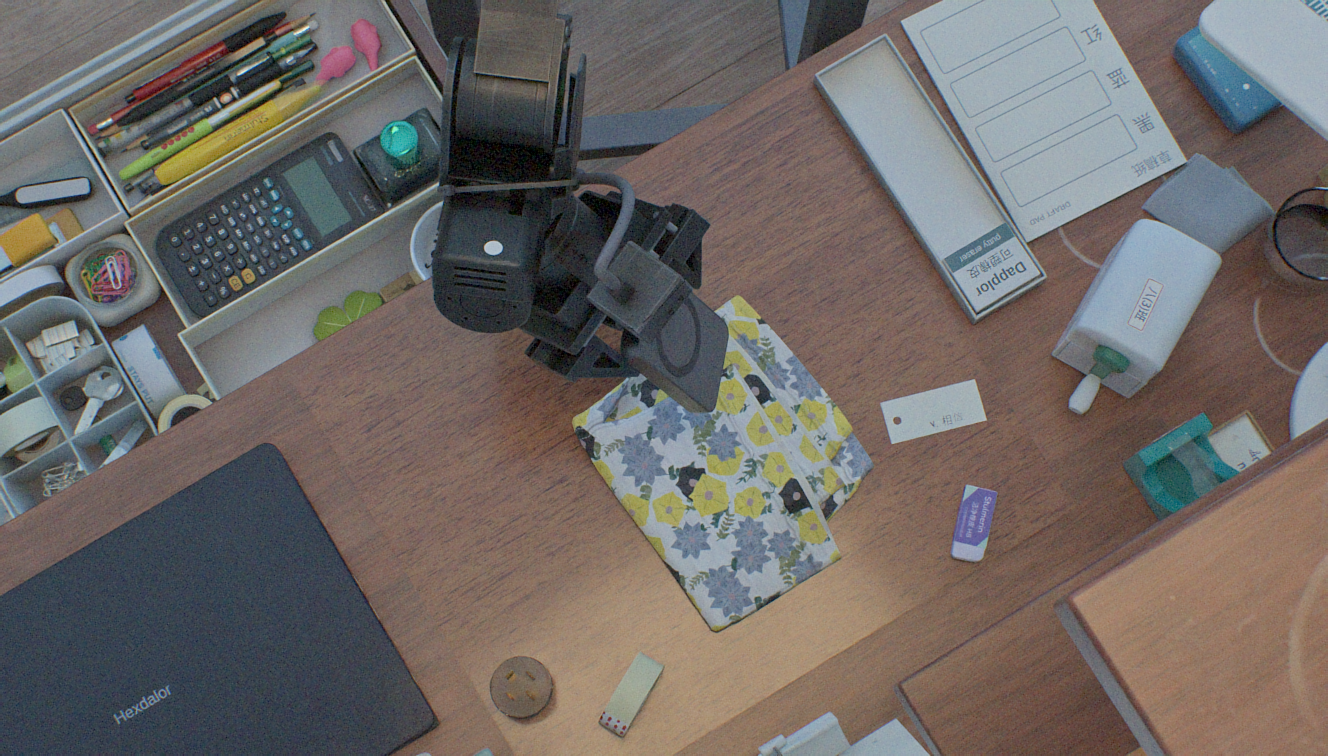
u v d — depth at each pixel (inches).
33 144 68.41
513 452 62.51
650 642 61.52
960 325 63.32
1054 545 62.15
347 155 68.29
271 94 68.69
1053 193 63.83
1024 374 63.05
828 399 62.43
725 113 64.49
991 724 36.69
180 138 68.45
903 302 63.33
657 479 61.63
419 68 68.46
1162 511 61.39
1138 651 22.03
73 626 60.92
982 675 36.84
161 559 61.27
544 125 50.45
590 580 61.84
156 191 68.25
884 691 61.38
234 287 67.49
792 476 61.64
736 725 61.21
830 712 59.34
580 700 61.22
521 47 50.11
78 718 60.46
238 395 62.92
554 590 61.79
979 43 64.67
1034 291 63.51
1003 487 62.34
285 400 62.89
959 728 36.68
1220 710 21.92
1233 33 51.62
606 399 62.05
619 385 62.65
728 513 61.45
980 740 36.64
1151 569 22.18
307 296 68.04
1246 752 21.85
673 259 55.51
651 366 56.50
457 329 63.17
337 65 68.93
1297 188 64.08
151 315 68.02
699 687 61.29
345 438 62.58
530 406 62.76
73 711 60.49
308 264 66.57
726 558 61.22
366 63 69.45
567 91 95.42
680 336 57.72
